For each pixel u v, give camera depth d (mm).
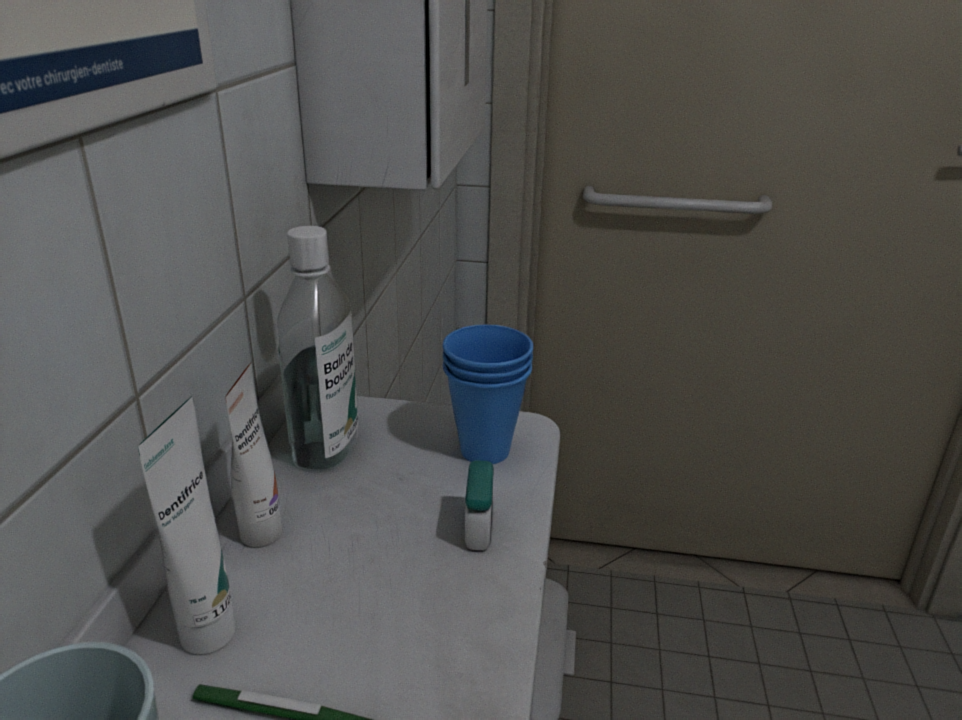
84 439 409
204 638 444
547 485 599
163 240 467
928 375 1572
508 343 621
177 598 428
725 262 1530
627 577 1808
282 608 482
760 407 1662
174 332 489
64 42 357
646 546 1878
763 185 1453
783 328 1574
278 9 603
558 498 1854
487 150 1419
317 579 505
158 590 486
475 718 415
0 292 342
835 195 1441
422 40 620
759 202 1416
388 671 441
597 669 1574
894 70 1335
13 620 369
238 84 547
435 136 650
